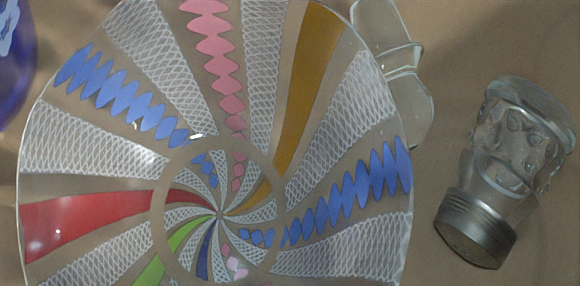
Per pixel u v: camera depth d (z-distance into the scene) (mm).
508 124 452
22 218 444
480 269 440
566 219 444
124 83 455
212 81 455
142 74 456
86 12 461
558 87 455
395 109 453
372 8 462
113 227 443
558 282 439
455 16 462
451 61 458
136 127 451
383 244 442
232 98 454
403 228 444
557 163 449
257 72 456
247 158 449
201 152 449
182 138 450
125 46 458
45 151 449
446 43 459
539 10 462
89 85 455
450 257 441
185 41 459
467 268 440
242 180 447
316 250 442
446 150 450
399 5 462
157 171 448
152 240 442
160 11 461
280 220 444
